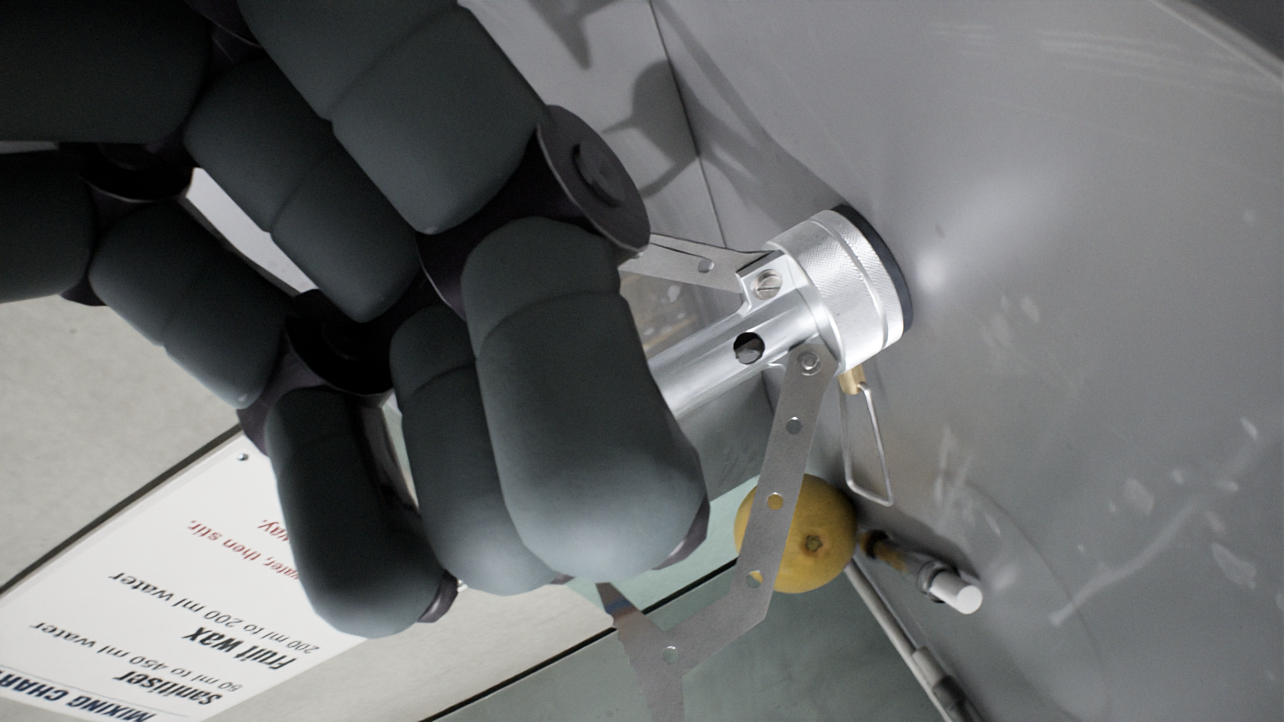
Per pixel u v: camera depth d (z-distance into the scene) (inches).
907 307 6.06
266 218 2.36
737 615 5.68
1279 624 2.94
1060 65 2.88
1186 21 2.08
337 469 2.38
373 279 2.41
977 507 6.99
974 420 6.02
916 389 7.07
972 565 8.07
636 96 9.25
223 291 2.45
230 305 2.46
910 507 9.57
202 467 10.85
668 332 13.18
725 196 10.41
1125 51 2.46
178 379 9.89
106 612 12.25
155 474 10.95
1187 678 4.13
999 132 3.62
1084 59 2.71
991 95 3.51
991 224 4.21
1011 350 4.77
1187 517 3.51
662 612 25.07
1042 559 5.93
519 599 20.45
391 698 22.35
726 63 7.18
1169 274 2.87
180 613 13.36
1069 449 4.59
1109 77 2.63
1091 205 3.20
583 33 8.26
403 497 2.52
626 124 9.52
